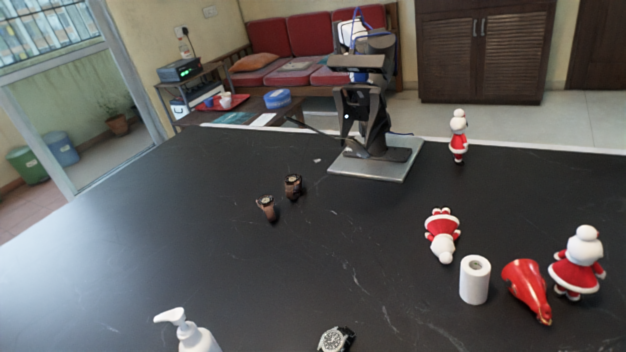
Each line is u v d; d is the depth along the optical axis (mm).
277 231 839
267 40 3600
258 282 714
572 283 508
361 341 563
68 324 715
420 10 2544
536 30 2268
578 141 2088
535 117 2428
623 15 2272
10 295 829
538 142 2164
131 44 2769
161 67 2911
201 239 871
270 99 2343
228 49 3672
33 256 952
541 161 864
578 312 529
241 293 698
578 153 861
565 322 520
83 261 888
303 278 700
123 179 1254
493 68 2531
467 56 2569
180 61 2965
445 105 2873
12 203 2944
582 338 495
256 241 823
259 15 3669
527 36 2310
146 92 2964
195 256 821
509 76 2504
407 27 3015
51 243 990
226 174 1131
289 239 807
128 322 690
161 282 769
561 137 2159
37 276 872
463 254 671
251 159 1185
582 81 2602
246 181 1068
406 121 2765
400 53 3131
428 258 680
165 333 651
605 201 709
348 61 674
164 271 797
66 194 2527
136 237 932
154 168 1280
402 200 845
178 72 2785
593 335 495
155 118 3085
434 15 2518
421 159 980
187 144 1410
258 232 850
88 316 723
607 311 520
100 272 838
